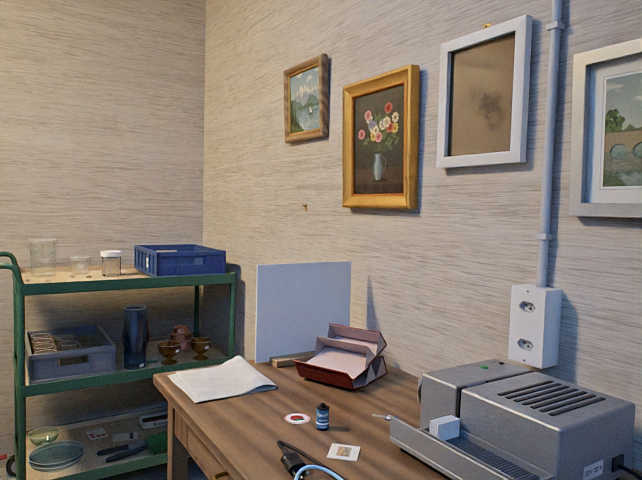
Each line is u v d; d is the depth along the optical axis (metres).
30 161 2.256
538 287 0.992
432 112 1.266
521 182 1.053
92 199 2.400
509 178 1.078
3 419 2.269
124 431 2.338
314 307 1.420
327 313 1.445
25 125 2.237
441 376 0.903
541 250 0.991
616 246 0.893
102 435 2.290
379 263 1.448
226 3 2.386
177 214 2.618
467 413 0.833
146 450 2.164
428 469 0.824
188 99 2.608
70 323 2.387
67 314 2.377
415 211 1.321
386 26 1.411
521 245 1.055
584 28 0.937
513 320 1.010
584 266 0.942
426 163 1.285
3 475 2.218
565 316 0.974
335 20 1.623
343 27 1.586
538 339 0.963
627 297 0.878
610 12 0.897
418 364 1.318
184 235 2.644
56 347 2.037
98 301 2.445
